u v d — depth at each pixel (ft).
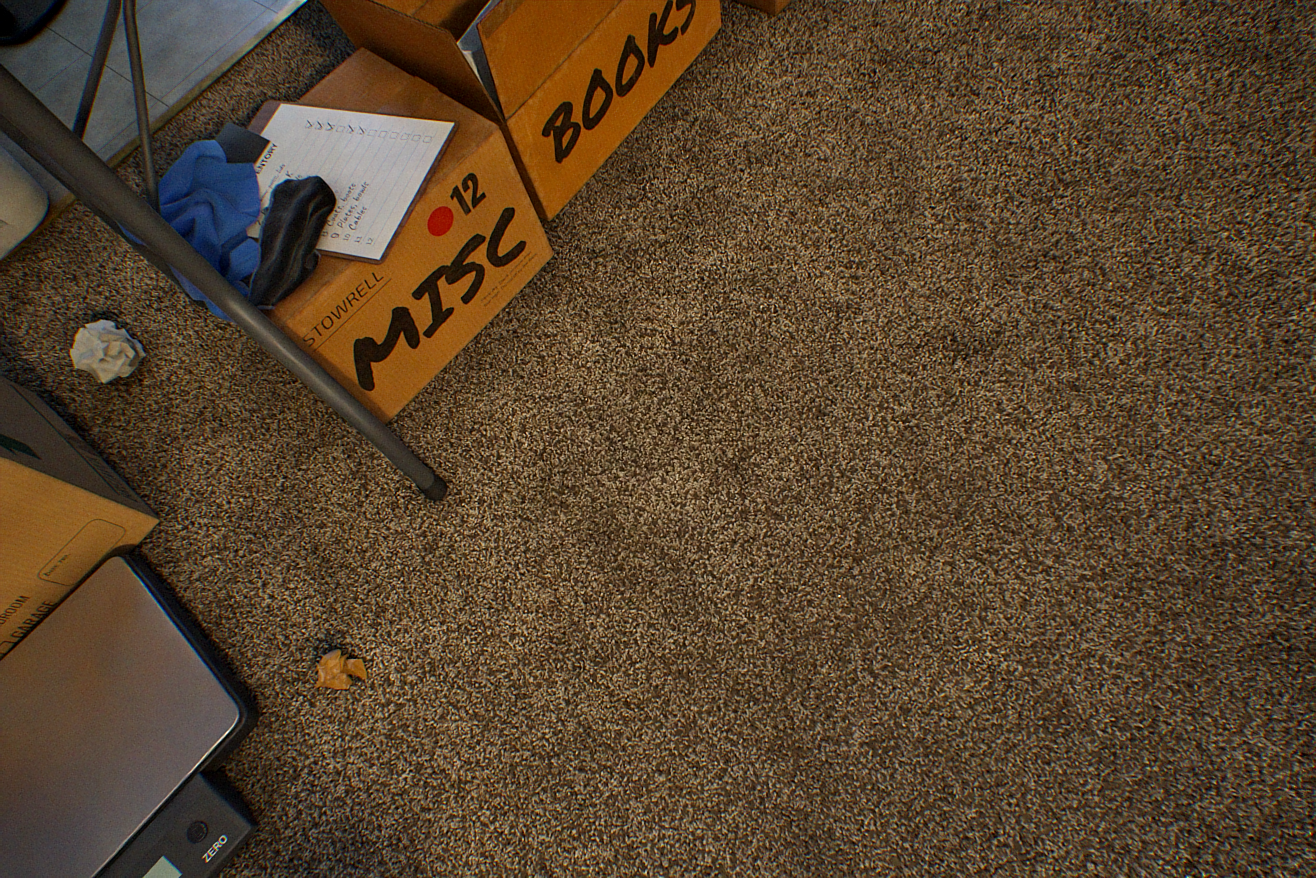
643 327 3.411
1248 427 2.743
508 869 2.583
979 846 2.353
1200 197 3.195
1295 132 3.219
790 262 3.416
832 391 3.107
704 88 4.001
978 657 2.578
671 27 3.774
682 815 2.541
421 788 2.735
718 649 2.769
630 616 2.868
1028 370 2.995
